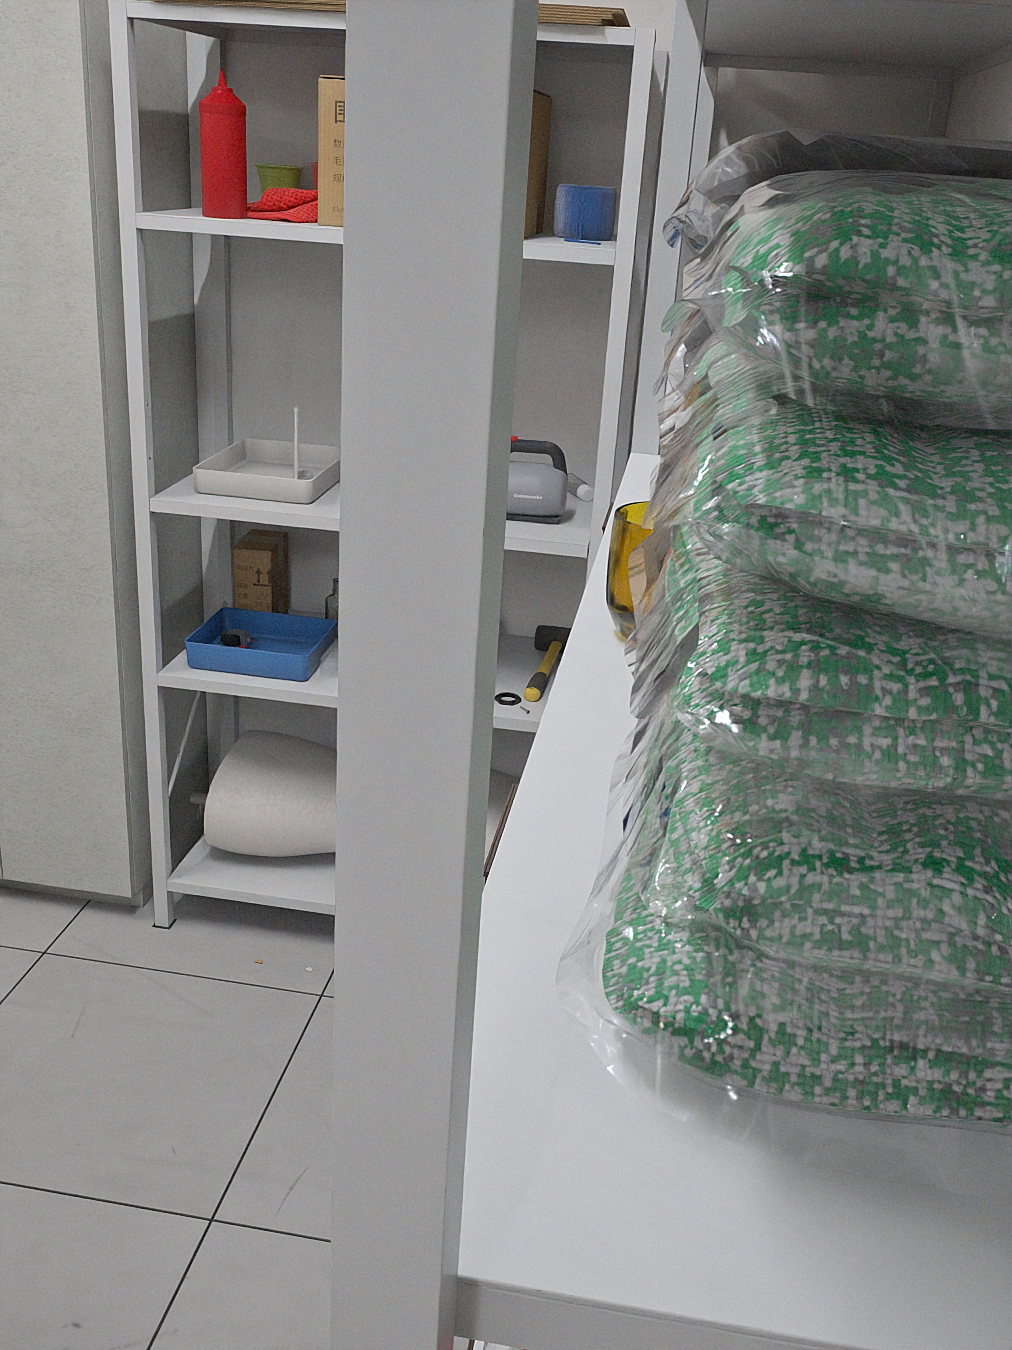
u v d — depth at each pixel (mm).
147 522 2429
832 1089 430
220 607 2937
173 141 2520
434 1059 306
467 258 236
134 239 2234
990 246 341
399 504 256
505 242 240
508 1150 420
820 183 455
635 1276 376
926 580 340
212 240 2631
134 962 2654
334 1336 346
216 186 2199
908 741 382
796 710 389
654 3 2371
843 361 326
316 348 2712
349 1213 329
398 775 279
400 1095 312
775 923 403
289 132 2559
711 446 414
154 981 2600
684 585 457
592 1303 368
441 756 275
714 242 477
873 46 1998
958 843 402
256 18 2070
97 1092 2293
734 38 2019
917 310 346
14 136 2203
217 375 2736
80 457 2403
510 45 222
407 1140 317
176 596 2808
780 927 402
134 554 2567
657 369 1382
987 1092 428
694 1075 435
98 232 2261
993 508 349
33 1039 2413
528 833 615
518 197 249
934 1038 421
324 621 2729
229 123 2165
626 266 2119
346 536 260
